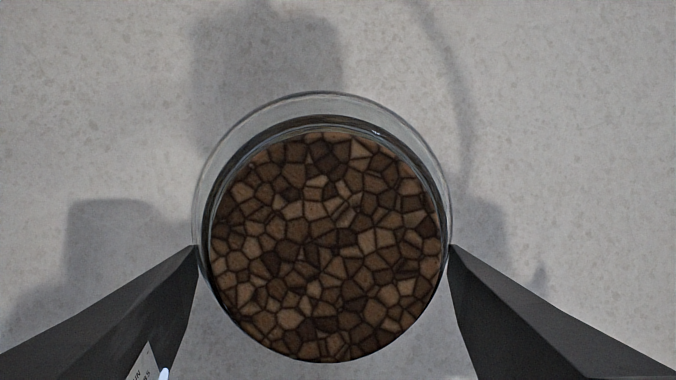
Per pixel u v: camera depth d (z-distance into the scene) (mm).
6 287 156
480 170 164
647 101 168
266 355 159
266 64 161
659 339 166
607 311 166
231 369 159
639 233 167
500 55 165
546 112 166
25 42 157
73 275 157
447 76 164
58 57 158
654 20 169
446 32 165
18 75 157
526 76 166
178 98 159
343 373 161
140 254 158
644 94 168
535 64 166
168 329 105
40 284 156
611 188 167
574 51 167
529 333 86
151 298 96
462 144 164
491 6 166
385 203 60
